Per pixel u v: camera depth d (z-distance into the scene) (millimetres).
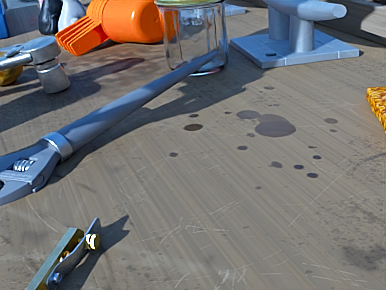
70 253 278
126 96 449
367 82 515
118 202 346
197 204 336
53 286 265
